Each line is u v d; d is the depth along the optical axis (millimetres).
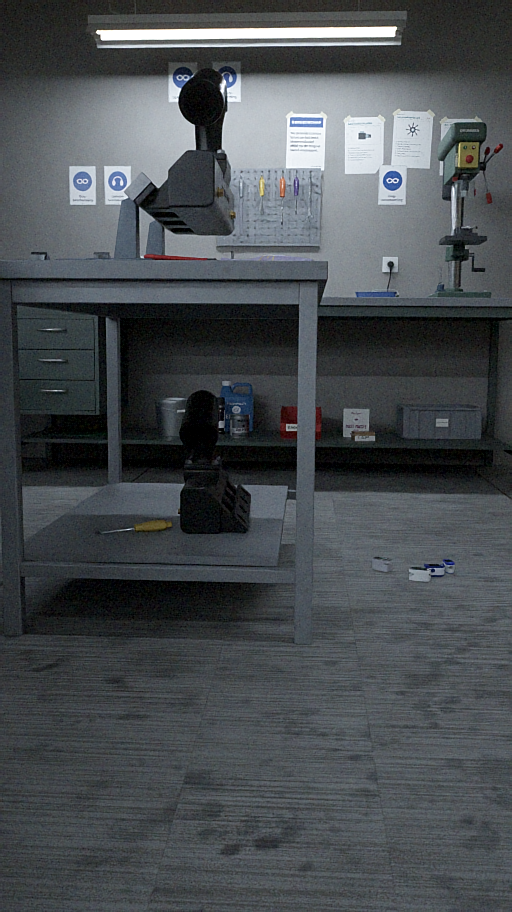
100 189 4647
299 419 1807
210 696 1595
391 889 1032
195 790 1258
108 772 1308
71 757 1355
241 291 1781
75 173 4641
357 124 4520
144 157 4610
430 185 4541
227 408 4532
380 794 1252
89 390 4066
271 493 2709
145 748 1387
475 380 4666
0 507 1873
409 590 2297
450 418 4240
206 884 1039
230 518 2137
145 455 4832
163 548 1970
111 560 1915
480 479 4223
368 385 4704
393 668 1741
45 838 1132
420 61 4459
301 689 1631
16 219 4696
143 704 1556
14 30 4560
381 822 1178
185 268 1758
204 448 2203
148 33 4119
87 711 1524
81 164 4634
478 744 1412
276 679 1679
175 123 4576
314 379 1793
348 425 4387
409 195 4554
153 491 2726
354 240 4603
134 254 1879
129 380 4780
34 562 1909
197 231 2199
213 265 1754
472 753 1380
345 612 2103
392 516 3290
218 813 1197
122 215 1869
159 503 2523
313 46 4481
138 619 2035
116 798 1234
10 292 1808
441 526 3116
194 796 1241
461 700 1587
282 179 4528
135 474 4281
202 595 2235
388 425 4728
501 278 4584
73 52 4557
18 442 1872
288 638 1914
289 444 4121
